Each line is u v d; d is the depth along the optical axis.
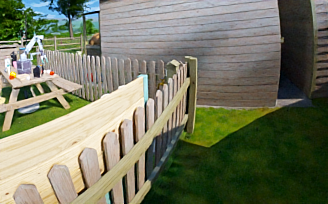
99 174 0.393
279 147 0.673
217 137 1.189
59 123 0.368
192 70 1.482
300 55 1.466
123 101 0.630
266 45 1.499
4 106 1.363
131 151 0.550
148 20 2.701
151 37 2.653
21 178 0.223
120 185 0.469
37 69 1.872
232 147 0.959
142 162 0.644
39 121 1.765
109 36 3.287
